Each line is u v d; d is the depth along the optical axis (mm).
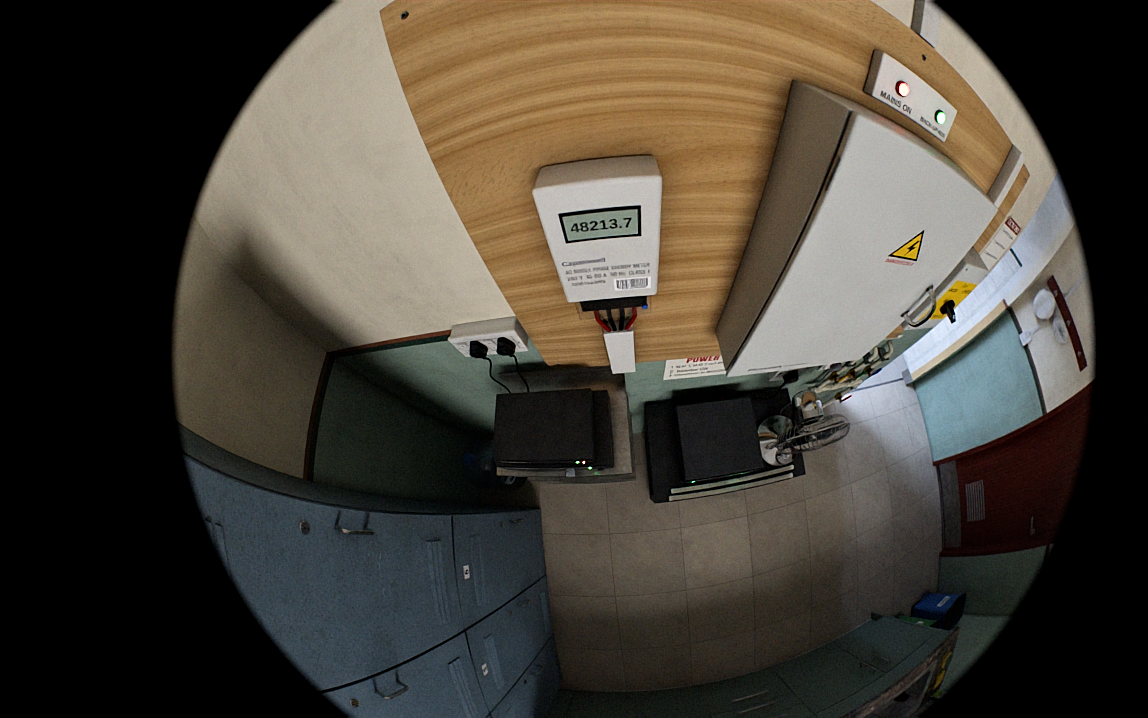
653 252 351
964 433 1070
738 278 478
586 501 1514
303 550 149
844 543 1254
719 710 558
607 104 222
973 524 750
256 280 234
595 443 670
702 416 964
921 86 100
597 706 676
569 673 947
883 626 691
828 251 275
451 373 787
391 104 155
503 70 165
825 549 1260
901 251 259
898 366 1804
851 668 495
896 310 396
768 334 446
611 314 535
